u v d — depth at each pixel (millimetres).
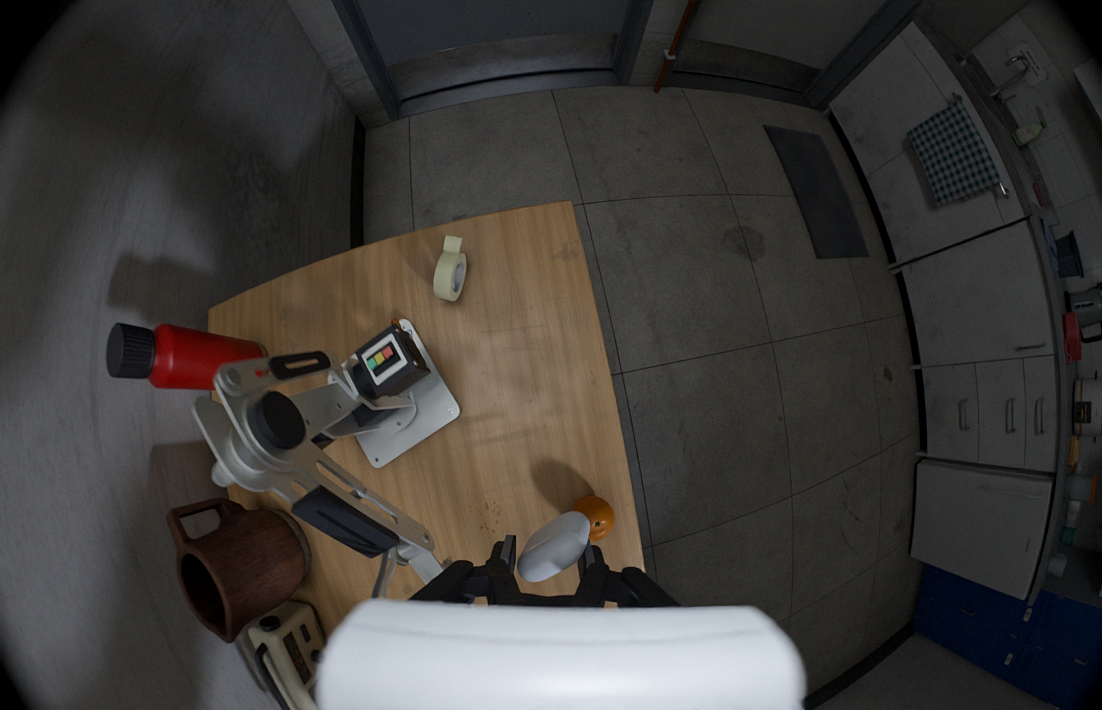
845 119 1127
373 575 387
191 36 185
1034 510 437
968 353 848
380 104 1022
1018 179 367
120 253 202
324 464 187
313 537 384
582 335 416
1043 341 440
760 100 1249
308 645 326
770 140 1232
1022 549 455
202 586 234
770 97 1255
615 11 870
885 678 929
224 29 258
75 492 114
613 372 1144
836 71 991
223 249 433
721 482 1150
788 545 1156
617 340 1149
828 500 1174
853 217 1240
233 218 454
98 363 176
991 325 701
